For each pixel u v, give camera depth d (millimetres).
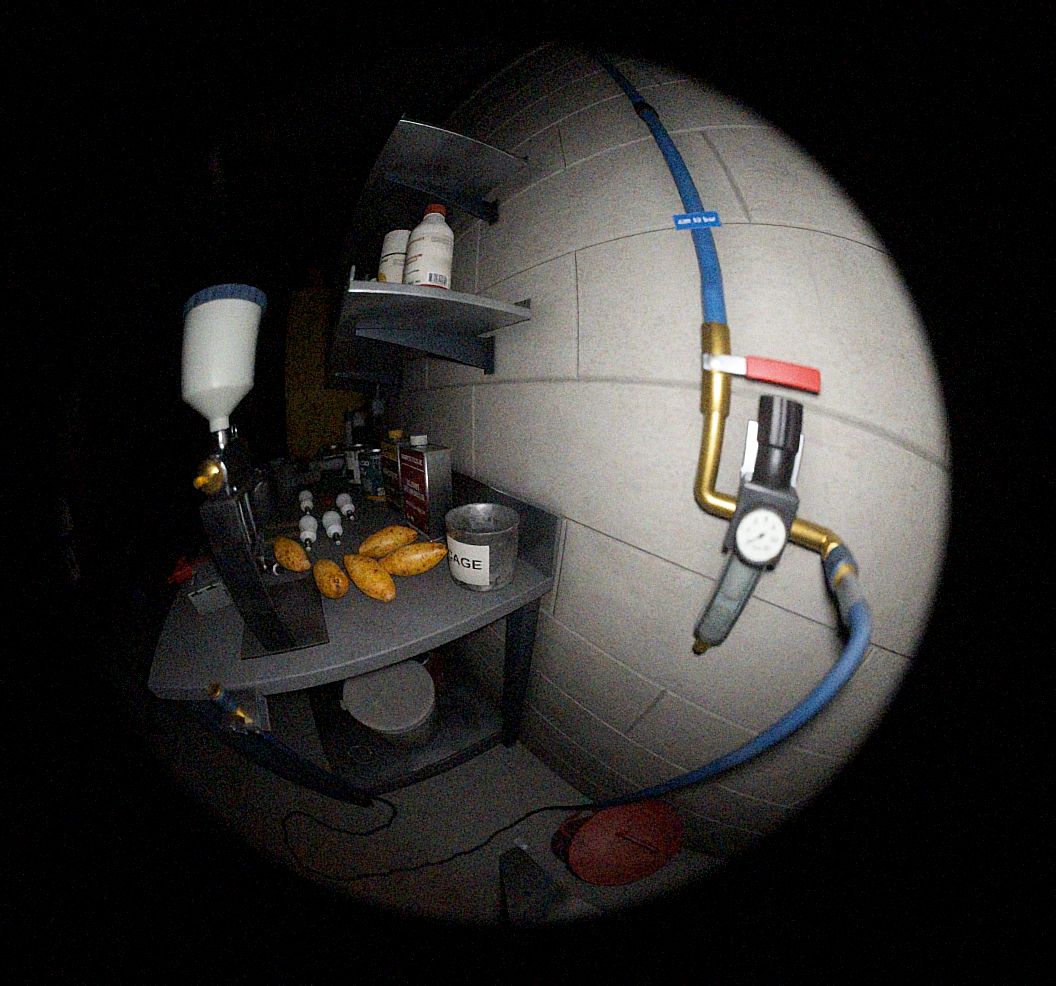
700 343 195
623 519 313
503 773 555
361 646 255
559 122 151
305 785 179
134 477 976
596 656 372
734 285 141
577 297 298
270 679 164
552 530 392
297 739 483
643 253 204
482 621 340
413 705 505
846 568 52
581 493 361
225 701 89
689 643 241
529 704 580
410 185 253
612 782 335
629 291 238
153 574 808
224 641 176
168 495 2538
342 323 279
